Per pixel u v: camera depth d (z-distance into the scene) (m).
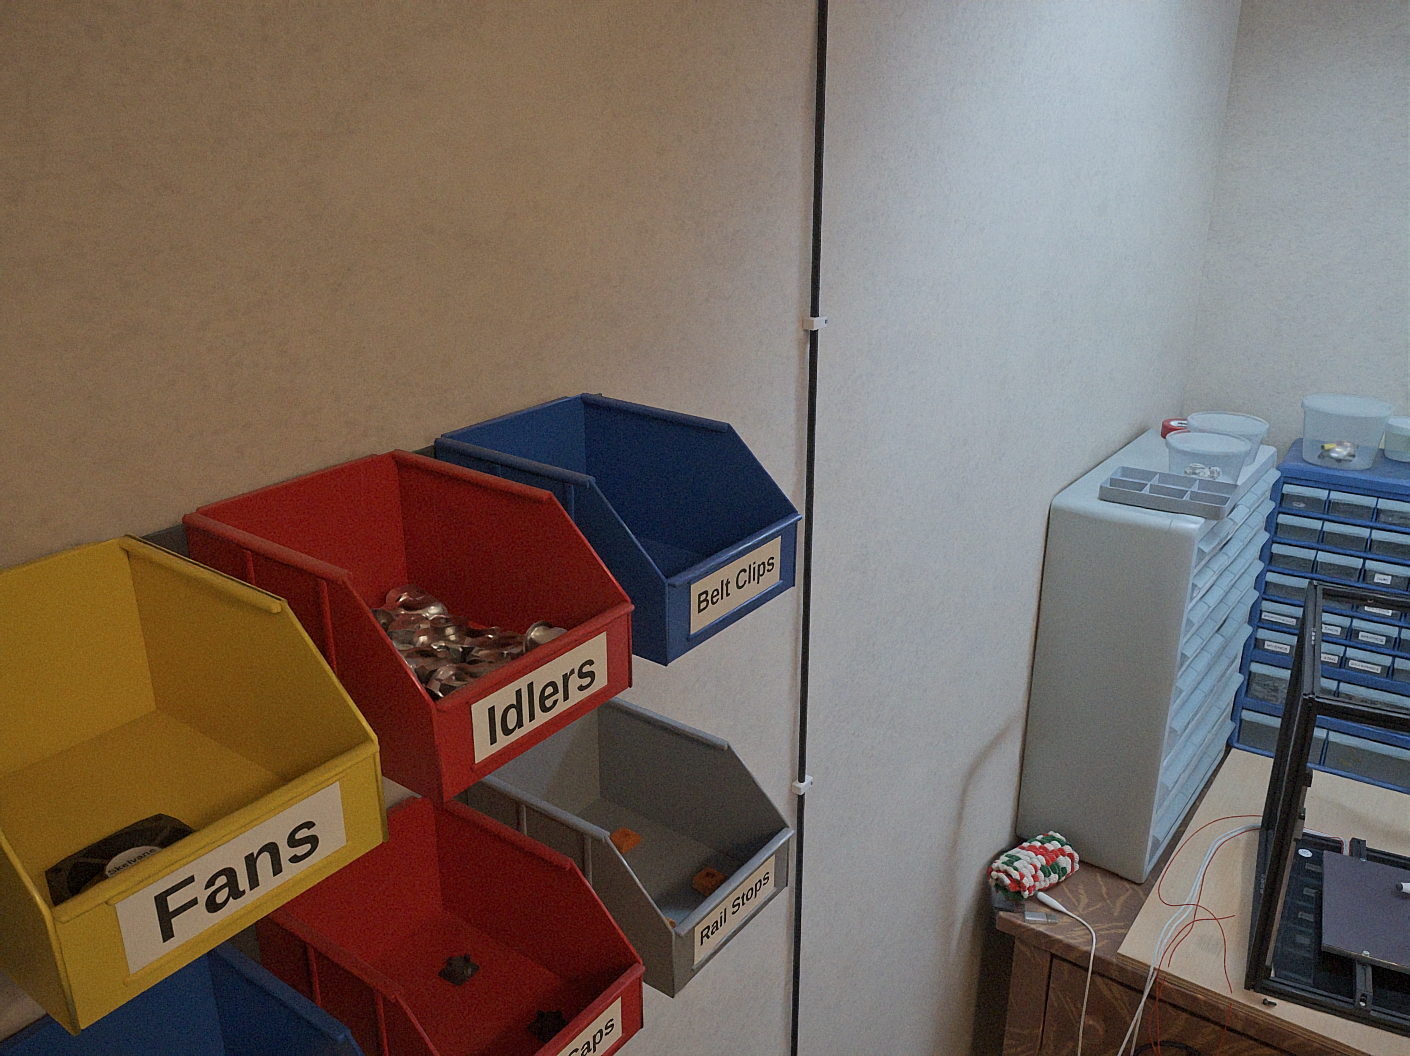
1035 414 1.238
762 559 0.542
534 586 0.495
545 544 0.483
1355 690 1.634
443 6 0.513
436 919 0.607
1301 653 1.386
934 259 0.963
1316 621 1.263
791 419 0.829
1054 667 1.392
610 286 0.641
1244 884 1.393
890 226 0.889
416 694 0.390
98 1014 0.311
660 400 0.700
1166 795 1.436
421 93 0.513
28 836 0.380
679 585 0.484
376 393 0.527
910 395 0.980
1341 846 1.436
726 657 0.824
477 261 0.559
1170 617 1.286
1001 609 1.279
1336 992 1.216
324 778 0.351
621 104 0.618
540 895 0.559
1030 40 1.028
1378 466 1.519
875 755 1.078
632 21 0.612
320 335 0.496
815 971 1.069
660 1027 0.857
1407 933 1.249
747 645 0.845
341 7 0.472
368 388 0.522
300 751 0.398
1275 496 1.538
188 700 0.437
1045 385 1.245
